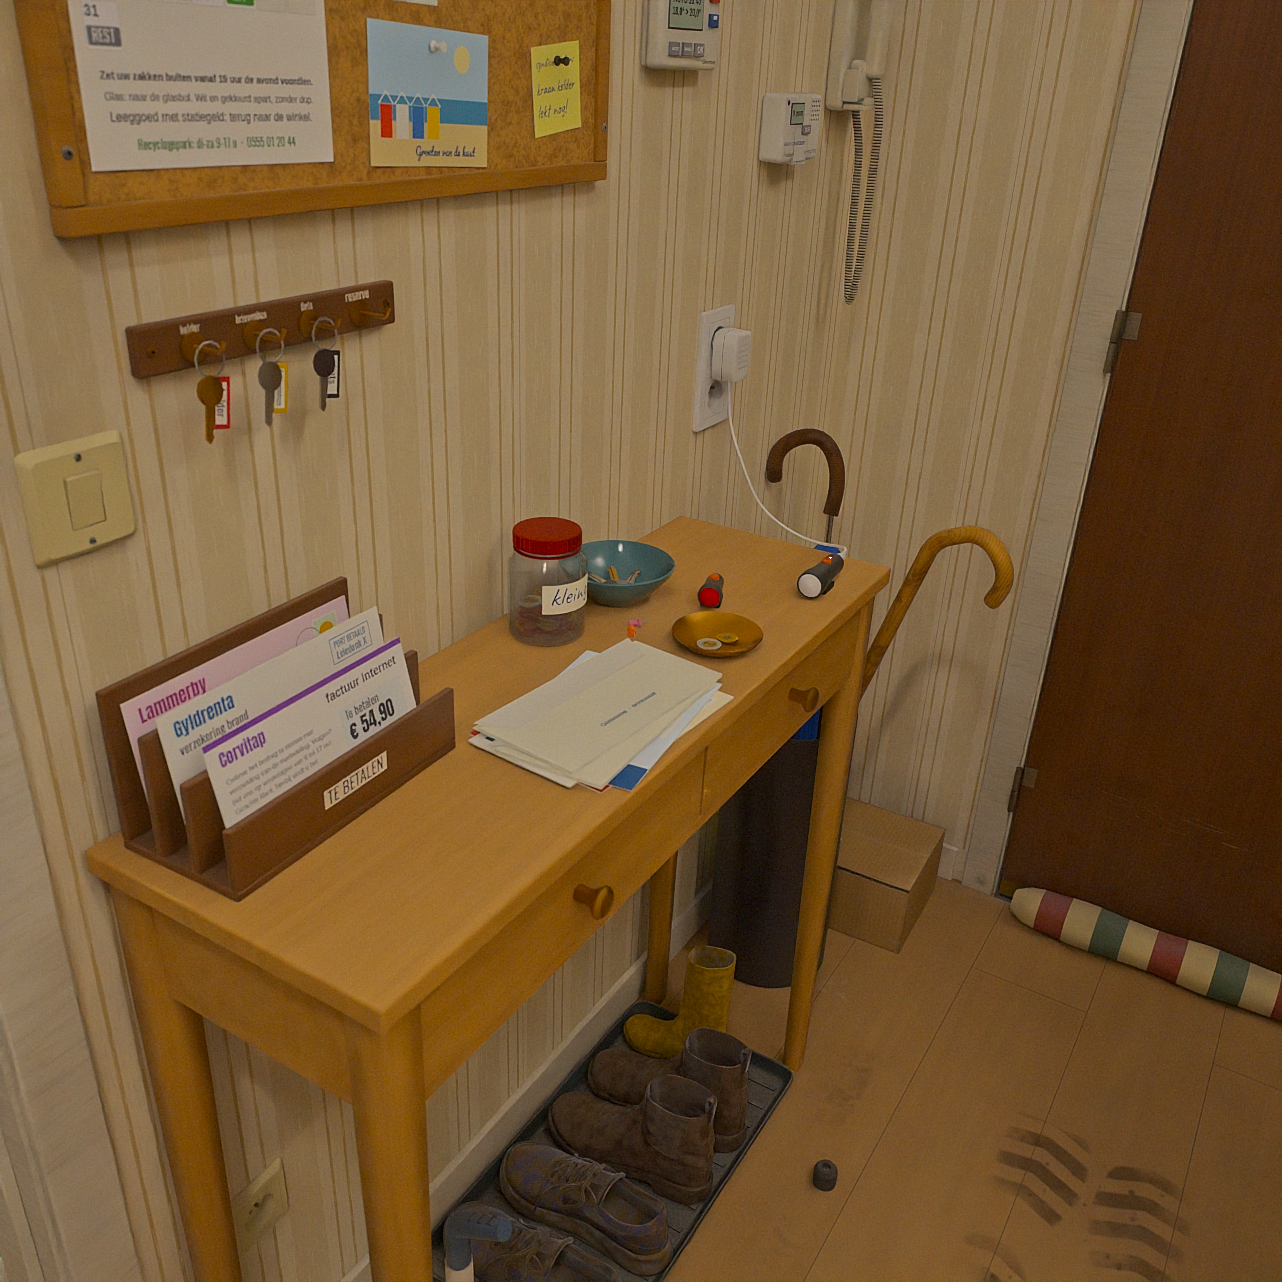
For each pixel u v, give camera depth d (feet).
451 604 3.973
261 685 2.951
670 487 5.094
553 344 4.072
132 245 2.611
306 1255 4.283
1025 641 6.442
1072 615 6.291
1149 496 5.862
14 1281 3.507
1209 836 6.339
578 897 3.159
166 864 2.827
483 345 3.749
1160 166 5.316
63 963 2.933
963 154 5.734
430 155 3.268
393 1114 2.671
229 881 2.719
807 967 5.549
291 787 2.821
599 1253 4.911
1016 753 6.717
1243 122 5.092
